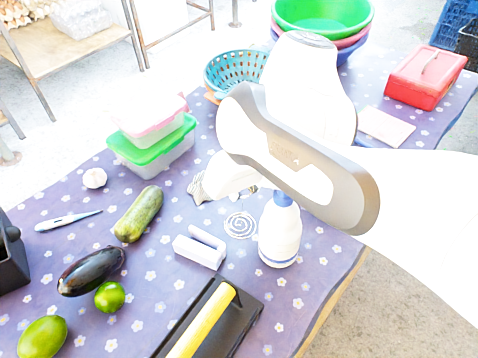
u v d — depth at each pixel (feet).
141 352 2.075
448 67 3.445
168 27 8.810
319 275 2.351
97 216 2.686
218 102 3.132
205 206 2.725
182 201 2.760
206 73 3.343
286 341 2.096
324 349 4.420
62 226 2.636
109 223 2.644
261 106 1.300
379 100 3.516
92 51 7.155
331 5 4.075
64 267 2.426
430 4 10.133
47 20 7.855
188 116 3.034
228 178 1.869
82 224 2.643
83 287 2.066
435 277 0.865
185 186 2.857
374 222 0.936
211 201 2.755
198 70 8.370
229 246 2.498
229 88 3.548
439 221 0.840
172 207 2.725
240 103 1.342
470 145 6.615
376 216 0.928
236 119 1.341
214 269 2.378
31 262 2.457
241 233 2.564
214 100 3.151
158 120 2.684
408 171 0.913
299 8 4.090
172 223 2.631
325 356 4.371
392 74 3.397
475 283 0.769
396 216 0.905
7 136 6.984
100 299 2.100
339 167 0.972
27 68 6.393
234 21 9.584
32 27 7.657
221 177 1.887
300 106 1.396
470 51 8.179
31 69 6.671
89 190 2.849
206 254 2.337
